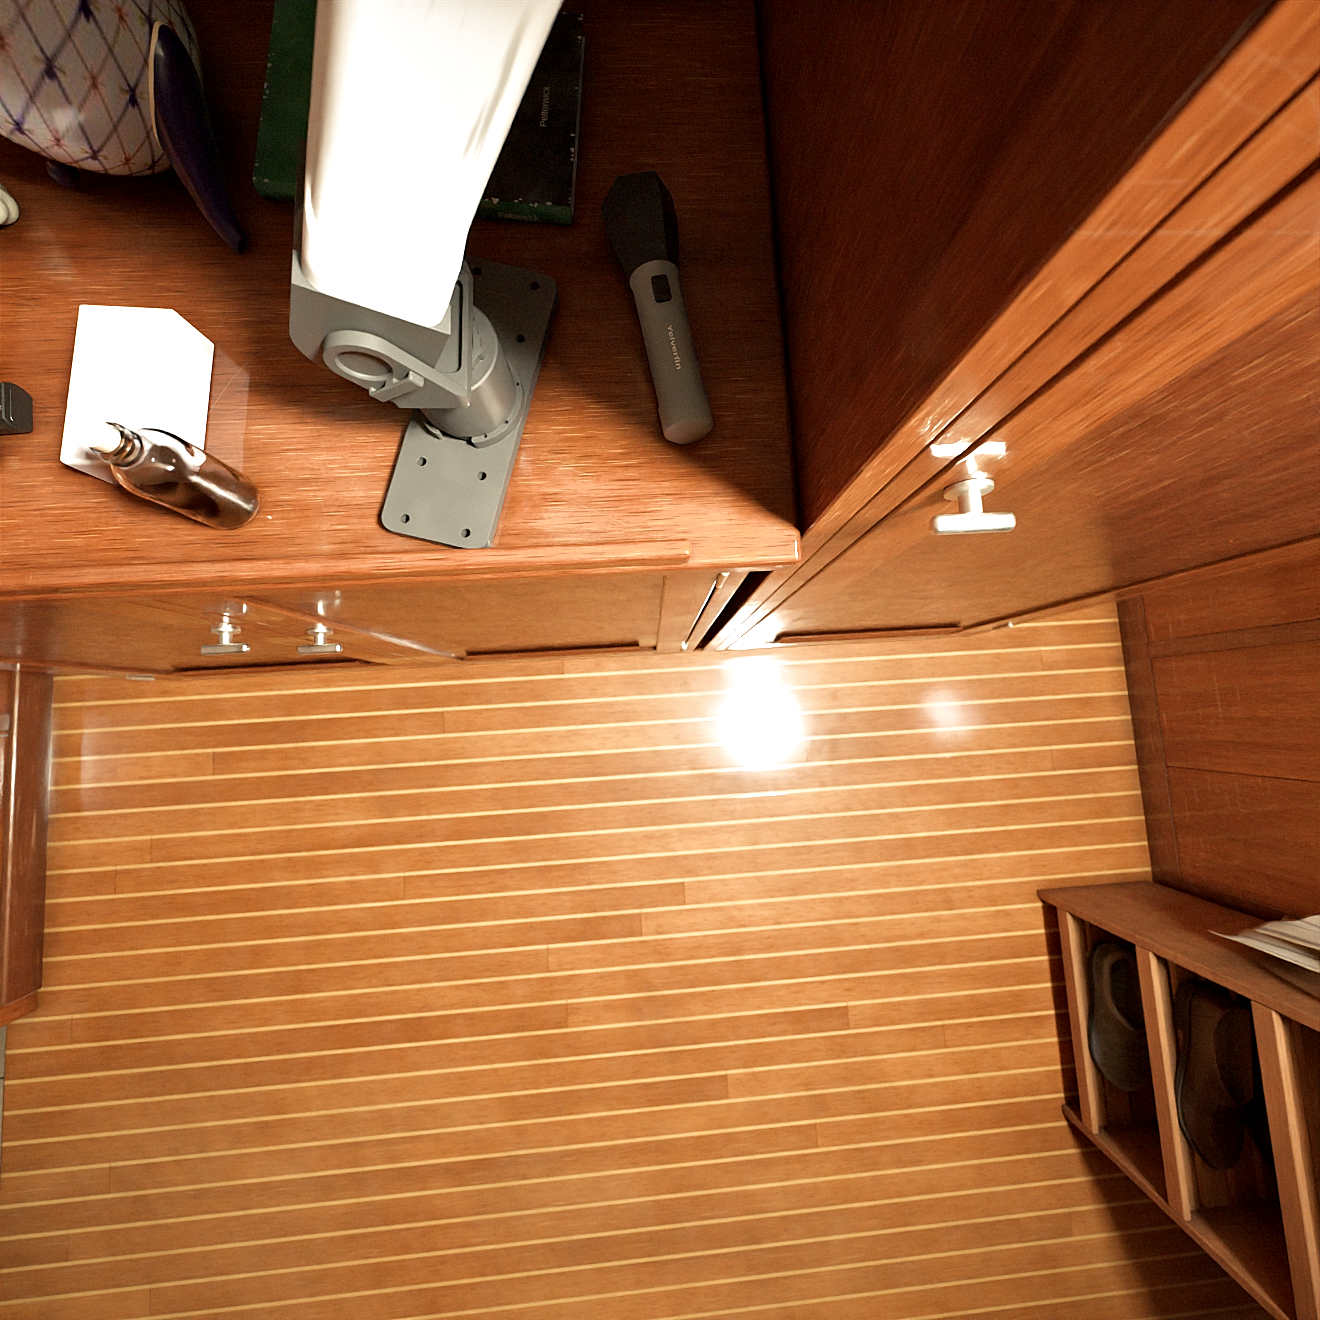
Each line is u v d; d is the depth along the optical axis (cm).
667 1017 122.9
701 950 124.6
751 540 41.0
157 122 35.3
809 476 39.5
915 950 127.0
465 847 124.0
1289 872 103.1
